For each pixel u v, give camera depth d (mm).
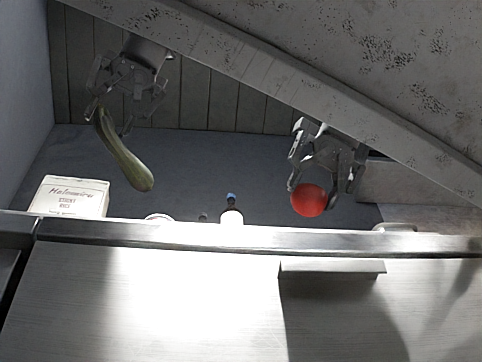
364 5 458
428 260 643
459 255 667
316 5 459
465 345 517
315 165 2221
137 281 576
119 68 804
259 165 2183
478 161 559
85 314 525
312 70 480
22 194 1870
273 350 508
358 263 581
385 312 561
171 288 572
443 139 542
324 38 477
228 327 531
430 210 1993
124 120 2364
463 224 1926
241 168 2152
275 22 468
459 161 515
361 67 494
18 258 633
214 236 659
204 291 573
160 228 664
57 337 493
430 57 487
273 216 1891
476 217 1974
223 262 616
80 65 2200
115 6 419
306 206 851
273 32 474
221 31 436
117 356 483
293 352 507
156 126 2385
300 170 868
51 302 533
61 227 646
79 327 509
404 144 502
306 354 505
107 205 1726
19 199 1842
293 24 470
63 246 613
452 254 665
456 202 2020
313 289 588
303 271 566
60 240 636
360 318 552
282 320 544
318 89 467
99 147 2205
